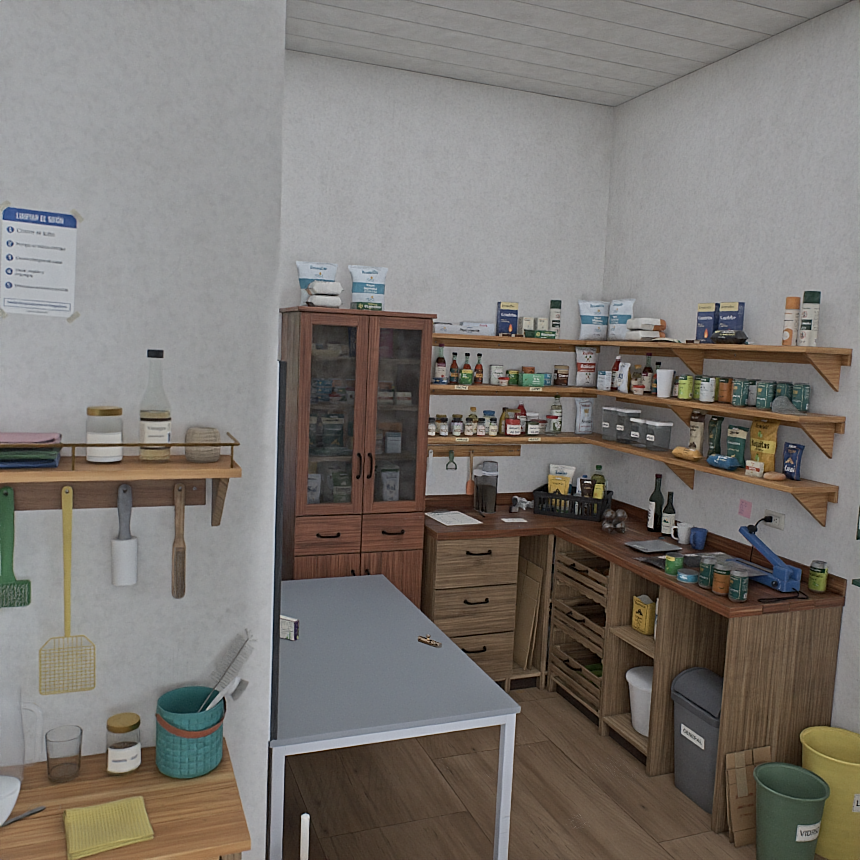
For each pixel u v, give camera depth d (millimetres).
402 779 3339
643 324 4101
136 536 1803
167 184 1744
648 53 3802
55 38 1636
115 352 1744
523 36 3661
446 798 3214
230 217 1800
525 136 4477
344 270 4189
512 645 4152
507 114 4423
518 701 4120
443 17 3488
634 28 3514
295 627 2815
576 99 4551
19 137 1632
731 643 2983
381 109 4164
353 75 4092
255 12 1770
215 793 1686
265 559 1917
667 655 3402
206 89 1751
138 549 1808
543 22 3493
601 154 4664
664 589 3356
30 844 1495
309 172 4066
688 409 3905
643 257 4396
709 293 3902
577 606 4232
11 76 1615
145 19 1692
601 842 2972
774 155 3518
